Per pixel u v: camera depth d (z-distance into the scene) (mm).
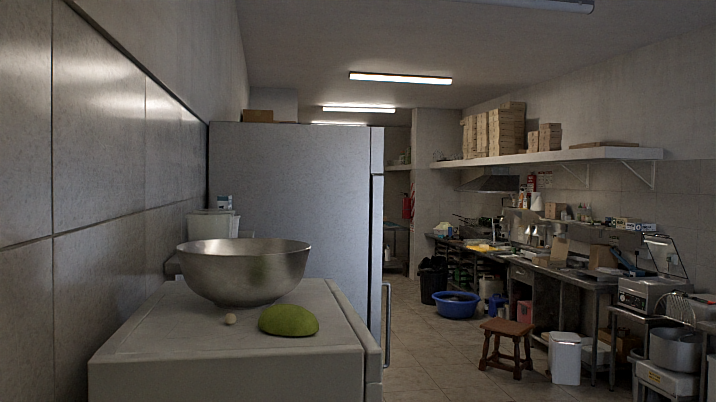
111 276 794
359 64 5494
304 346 622
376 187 2170
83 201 668
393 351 5143
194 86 1621
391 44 4658
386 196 11999
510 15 3776
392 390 4182
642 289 3882
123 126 854
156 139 1115
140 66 954
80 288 659
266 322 666
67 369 615
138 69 950
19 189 492
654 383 3485
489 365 4613
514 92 6948
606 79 5048
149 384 568
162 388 571
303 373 600
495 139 6317
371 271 2182
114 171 806
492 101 7627
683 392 3306
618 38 4303
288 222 2105
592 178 5279
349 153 2140
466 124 7076
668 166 4263
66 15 601
